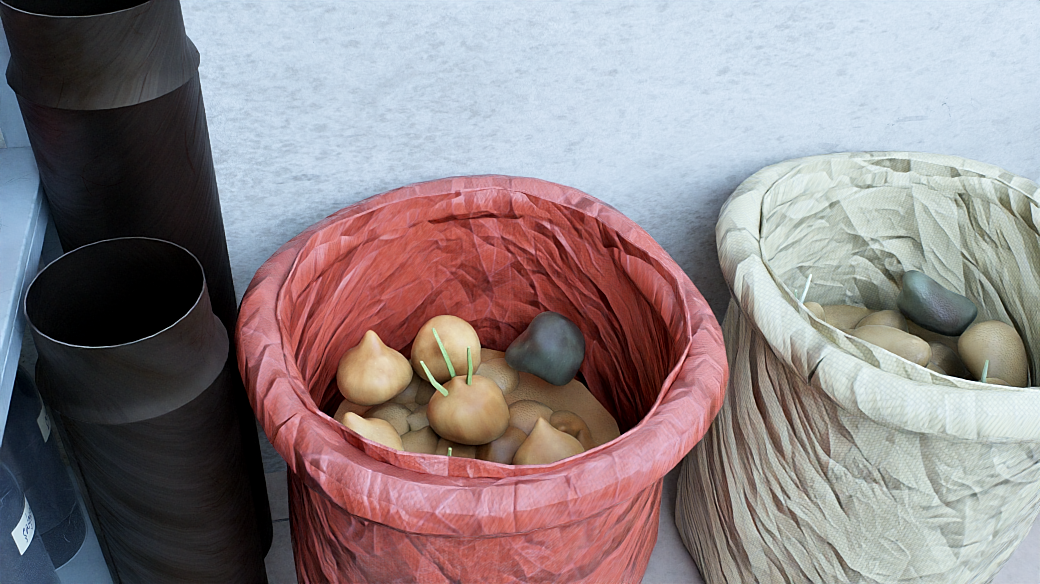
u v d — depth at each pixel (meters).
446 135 0.943
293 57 0.853
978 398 0.739
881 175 1.016
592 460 0.670
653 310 0.858
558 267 0.946
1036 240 0.972
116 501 0.734
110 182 0.720
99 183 0.720
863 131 1.066
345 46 0.858
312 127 0.902
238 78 0.854
